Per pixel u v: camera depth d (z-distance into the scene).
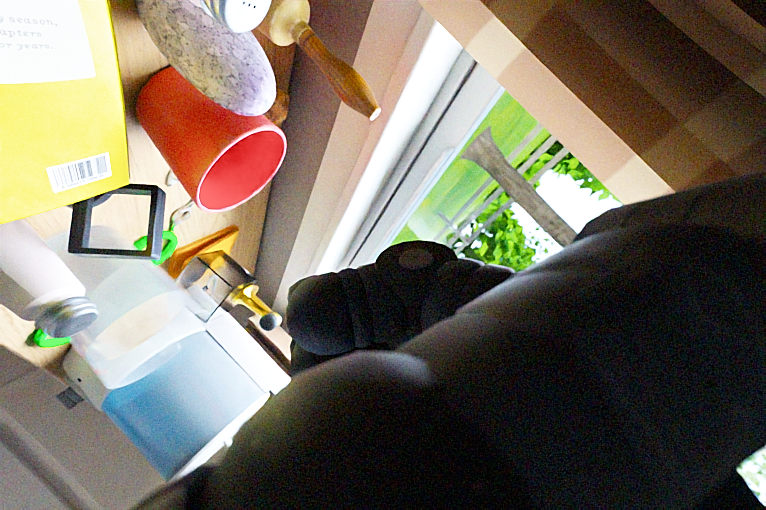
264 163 0.453
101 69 0.275
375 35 0.411
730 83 0.216
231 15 0.243
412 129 0.512
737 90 0.215
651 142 0.239
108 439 1.694
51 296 0.368
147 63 0.366
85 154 0.314
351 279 0.068
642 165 0.259
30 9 0.234
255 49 0.315
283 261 0.890
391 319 0.068
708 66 0.216
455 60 0.442
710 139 0.220
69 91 0.272
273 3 0.349
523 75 0.265
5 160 0.281
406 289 0.066
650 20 0.219
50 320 0.363
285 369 1.007
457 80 0.457
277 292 1.019
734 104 0.215
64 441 1.652
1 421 1.631
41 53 0.249
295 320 0.067
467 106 0.475
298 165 0.645
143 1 0.309
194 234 0.649
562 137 0.266
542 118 0.267
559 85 0.264
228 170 0.454
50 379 1.710
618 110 0.240
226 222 0.695
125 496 1.647
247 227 0.772
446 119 0.502
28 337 0.558
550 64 0.247
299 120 0.580
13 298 0.362
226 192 0.448
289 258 0.835
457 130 0.501
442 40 0.377
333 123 0.539
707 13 0.202
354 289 0.067
